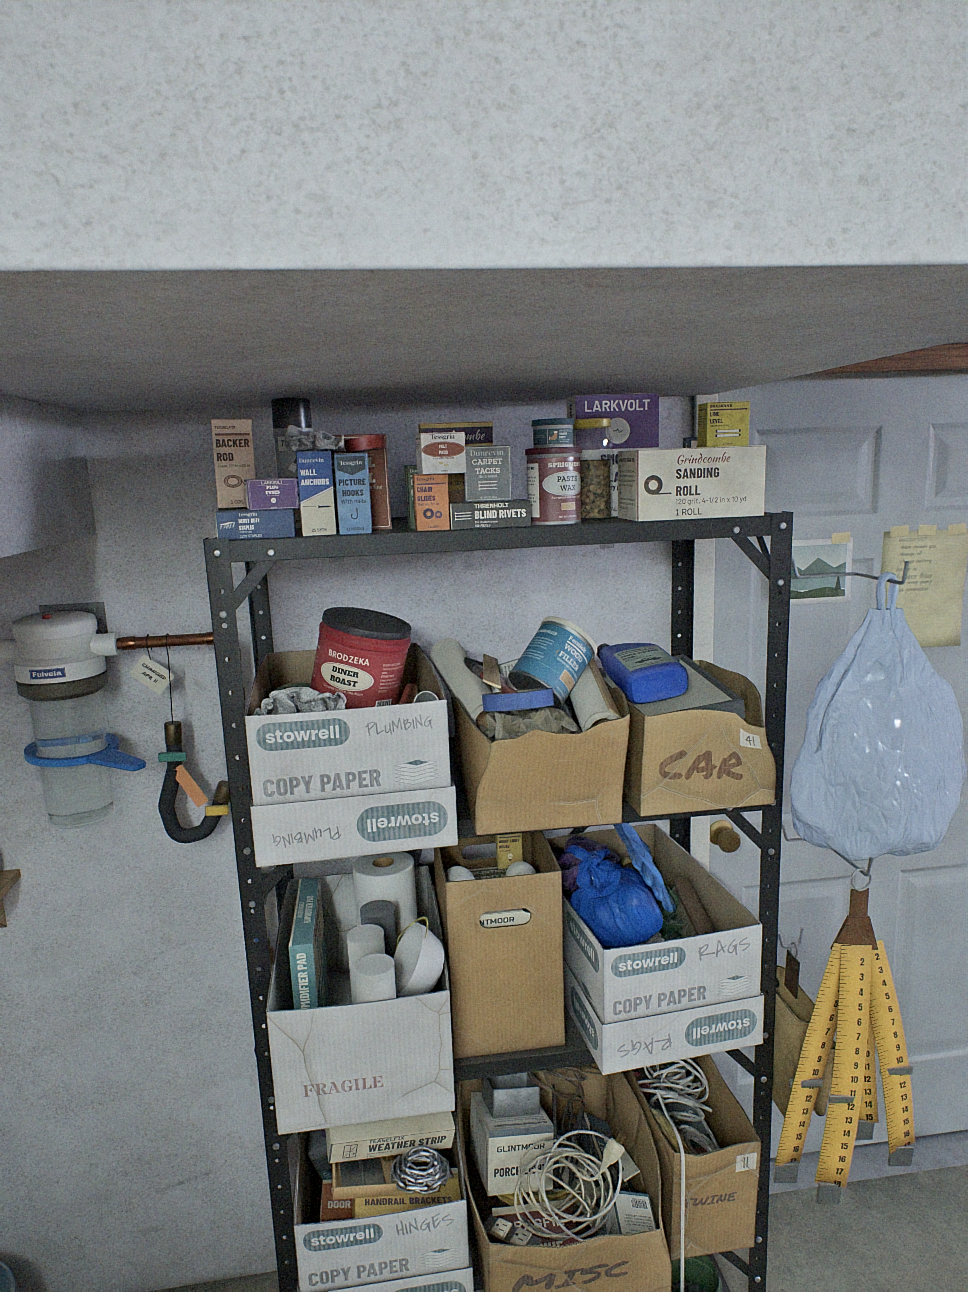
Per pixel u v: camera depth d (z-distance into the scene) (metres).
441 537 1.306
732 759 1.381
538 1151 1.674
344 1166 1.572
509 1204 1.731
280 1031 1.314
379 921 1.502
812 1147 2.329
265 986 1.411
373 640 1.384
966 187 0.599
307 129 0.534
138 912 1.832
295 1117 1.349
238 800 1.342
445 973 1.390
